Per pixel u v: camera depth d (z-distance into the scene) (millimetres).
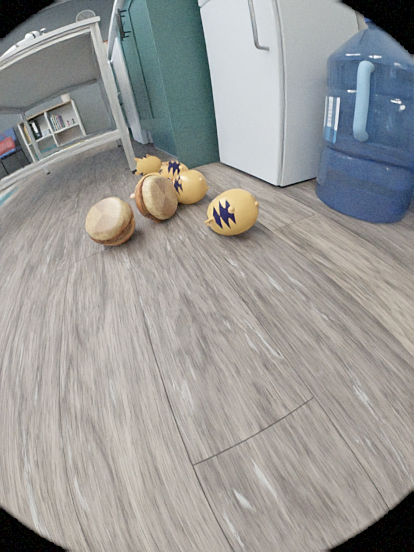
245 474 158
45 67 695
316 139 510
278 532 106
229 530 117
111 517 130
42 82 907
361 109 246
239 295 322
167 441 192
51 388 248
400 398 165
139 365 263
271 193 564
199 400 221
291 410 195
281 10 246
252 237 425
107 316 332
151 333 297
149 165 774
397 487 94
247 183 639
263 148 544
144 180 468
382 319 243
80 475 164
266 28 297
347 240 373
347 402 185
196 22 470
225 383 230
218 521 126
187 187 525
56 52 581
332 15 253
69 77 1071
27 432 199
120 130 795
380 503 90
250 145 591
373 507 91
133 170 933
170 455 181
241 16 320
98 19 440
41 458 175
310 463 151
